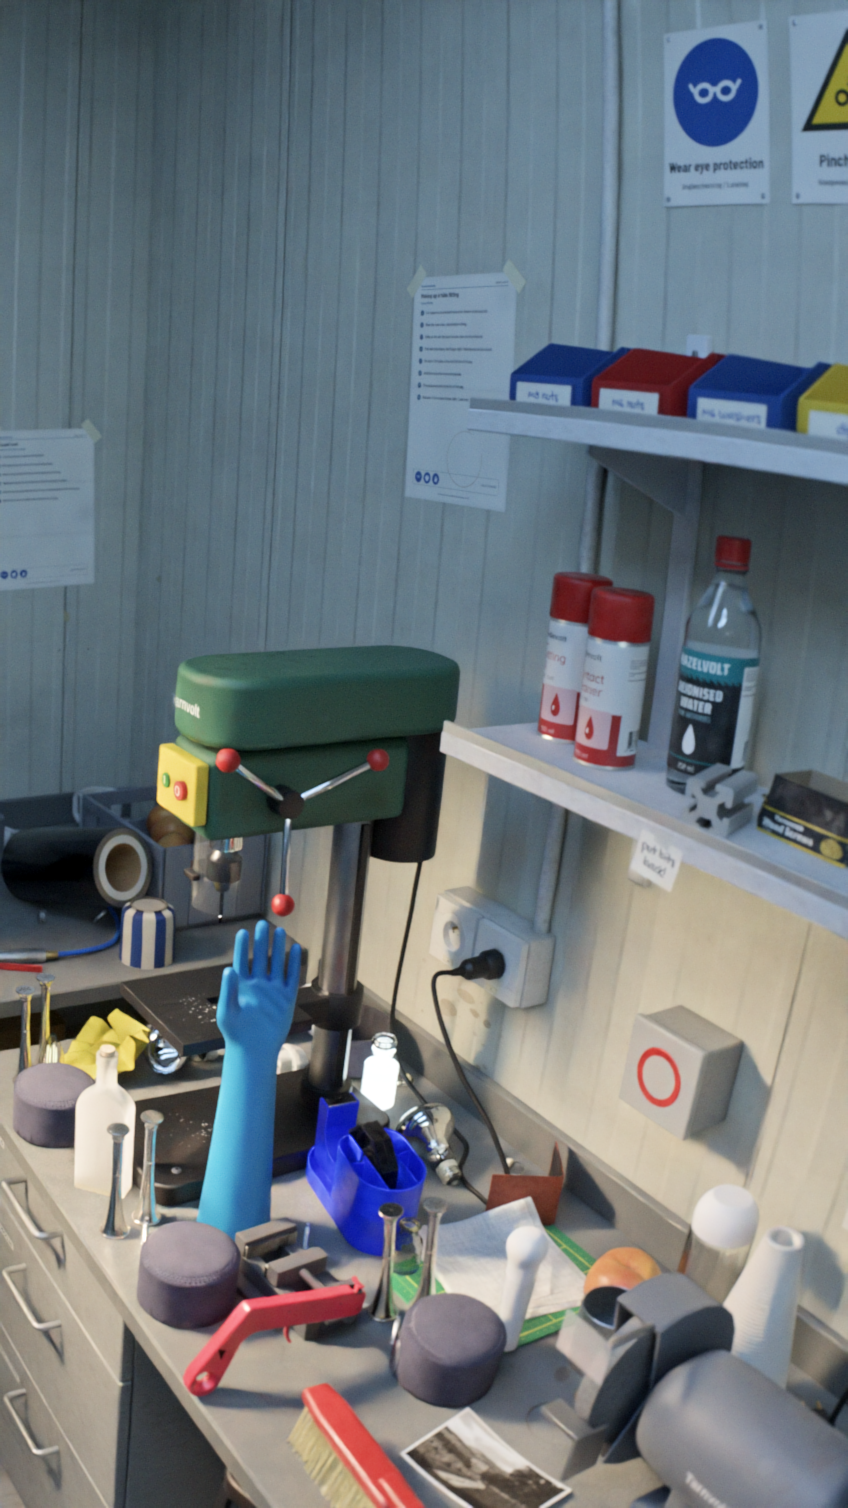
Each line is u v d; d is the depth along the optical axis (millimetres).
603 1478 1056
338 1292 1224
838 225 1054
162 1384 1476
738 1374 926
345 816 1498
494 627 1610
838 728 1142
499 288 1522
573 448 1444
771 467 944
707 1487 871
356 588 1883
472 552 1635
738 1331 1072
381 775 1504
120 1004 2693
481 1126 1669
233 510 2191
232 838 1450
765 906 1242
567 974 1533
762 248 1146
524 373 1266
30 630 2504
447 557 1683
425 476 1705
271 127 1947
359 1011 1620
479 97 1497
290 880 2127
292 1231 1383
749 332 1182
